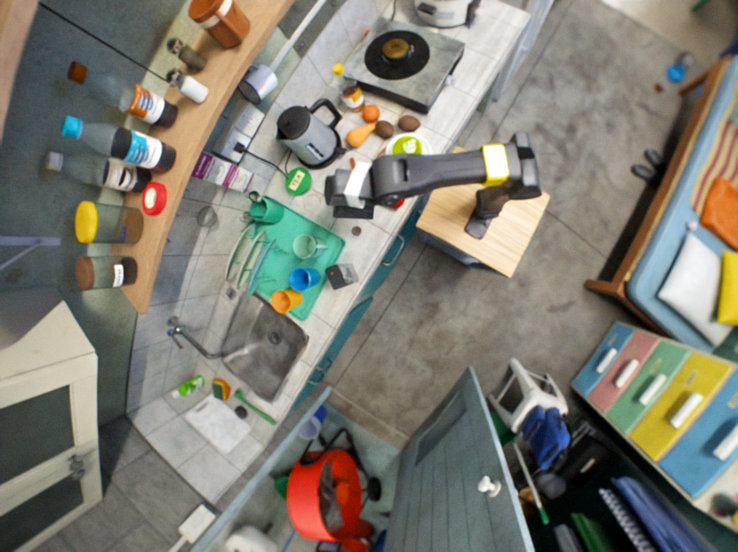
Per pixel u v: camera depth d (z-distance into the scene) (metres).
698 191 0.802
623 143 1.225
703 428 0.562
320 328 0.964
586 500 1.092
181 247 0.728
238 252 0.910
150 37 0.316
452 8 0.618
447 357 1.666
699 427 0.577
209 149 0.625
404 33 0.686
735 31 0.834
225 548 1.359
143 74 0.351
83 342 0.357
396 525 1.032
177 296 0.821
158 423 0.865
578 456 1.100
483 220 0.774
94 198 0.405
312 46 0.657
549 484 1.192
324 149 0.803
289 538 1.679
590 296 1.405
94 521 0.450
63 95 0.257
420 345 1.698
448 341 1.654
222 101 0.390
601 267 1.368
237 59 0.369
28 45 0.183
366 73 0.737
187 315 0.925
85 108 0.298
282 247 0.956
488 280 1.557
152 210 0.423
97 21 0.233
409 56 0.698
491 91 1.135
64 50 0.222
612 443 1.010
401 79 0.715
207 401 1.097
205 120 0.396
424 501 0.991
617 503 0.689
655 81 1.085
